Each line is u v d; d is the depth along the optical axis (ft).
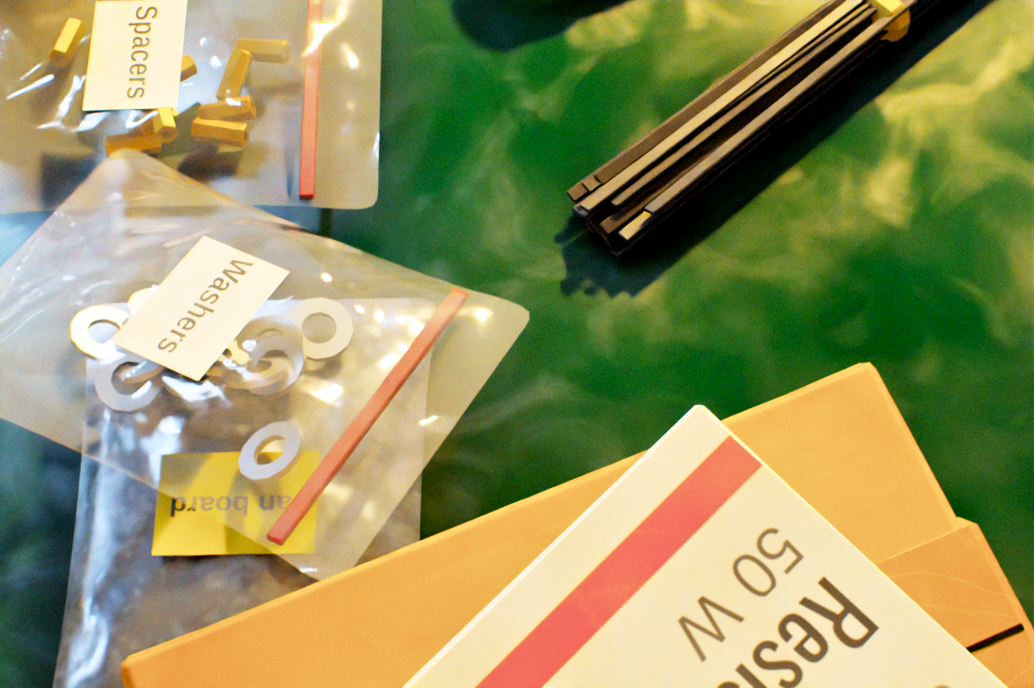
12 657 1.352
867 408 1.076
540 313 1.496
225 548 1.302
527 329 1.488
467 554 1.031
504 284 1.510
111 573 1.313
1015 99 1.599
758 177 1.561
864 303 1.495
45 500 1.417
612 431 1.439
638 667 0.894
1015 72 1.614
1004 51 1.626
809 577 0.915
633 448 1.431
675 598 0.908
